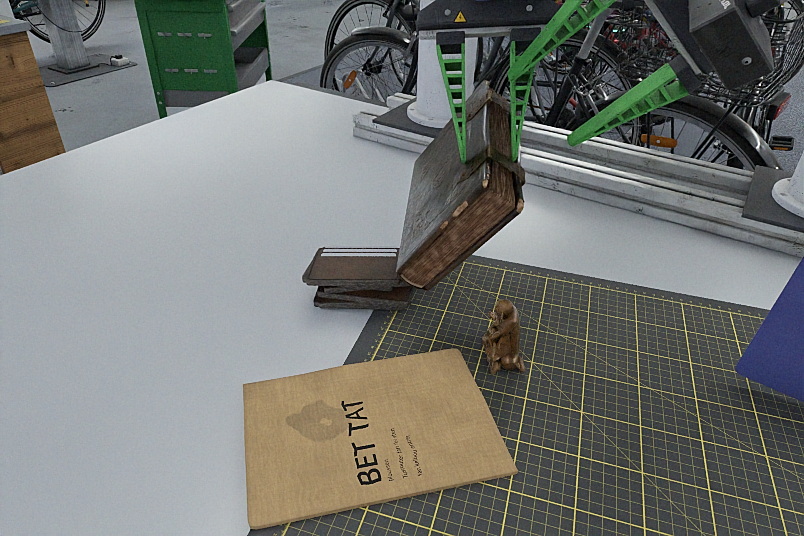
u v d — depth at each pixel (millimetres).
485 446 480
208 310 630
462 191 526
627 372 561
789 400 535
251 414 505
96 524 424
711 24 399
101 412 510
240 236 756
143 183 875
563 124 2308
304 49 4520
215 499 443
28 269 685
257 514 426
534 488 453
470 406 512
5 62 1823
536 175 889
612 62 2080
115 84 3713
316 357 573
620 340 599
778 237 751
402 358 564
